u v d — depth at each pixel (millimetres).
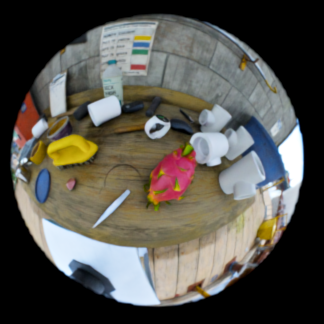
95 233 104
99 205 139
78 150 153
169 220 150
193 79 307
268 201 1509
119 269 96
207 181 212
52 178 123
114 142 226
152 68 267
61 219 84
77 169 163
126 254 141
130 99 380
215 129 279
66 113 237
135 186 177
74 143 121
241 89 250
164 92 355
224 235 723
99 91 297
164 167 131
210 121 260
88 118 268
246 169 128
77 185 144
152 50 174
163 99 392
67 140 110
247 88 216
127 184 175
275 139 488
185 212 163
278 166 132
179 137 281
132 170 194
